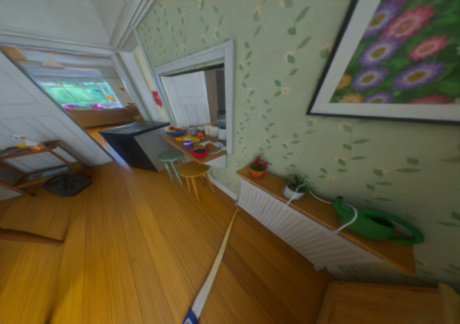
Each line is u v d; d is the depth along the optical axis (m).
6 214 1.367
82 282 0.877
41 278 0.897
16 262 0.982
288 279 0.884
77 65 4.799
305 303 0.784
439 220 0.377
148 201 1.514
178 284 0.865
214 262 0.952
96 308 0.772
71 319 0.735
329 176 0.545
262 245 1.078
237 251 1.039
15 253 1.037
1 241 1.121
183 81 2.351
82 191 1.672
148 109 2.206
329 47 0.348
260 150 0.765
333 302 0.704
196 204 1.469
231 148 0.958
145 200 1.528
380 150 0.387
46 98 1.522
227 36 0.534
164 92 1.314
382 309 0.494
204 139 1.334
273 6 0.384
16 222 1.282
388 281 0.617
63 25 1.364
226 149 1.106
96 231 1.195
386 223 0.434
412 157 0.348
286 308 0.767
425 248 0.439
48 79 5.262
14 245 1.091
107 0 1.134
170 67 0.959
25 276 0.908
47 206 1.458
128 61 1.724
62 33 1.386
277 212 0.848
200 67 0.756
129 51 1.639
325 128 0.459
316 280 0.878
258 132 0.699
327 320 0.652
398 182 0.397
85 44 1.498
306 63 0.401
